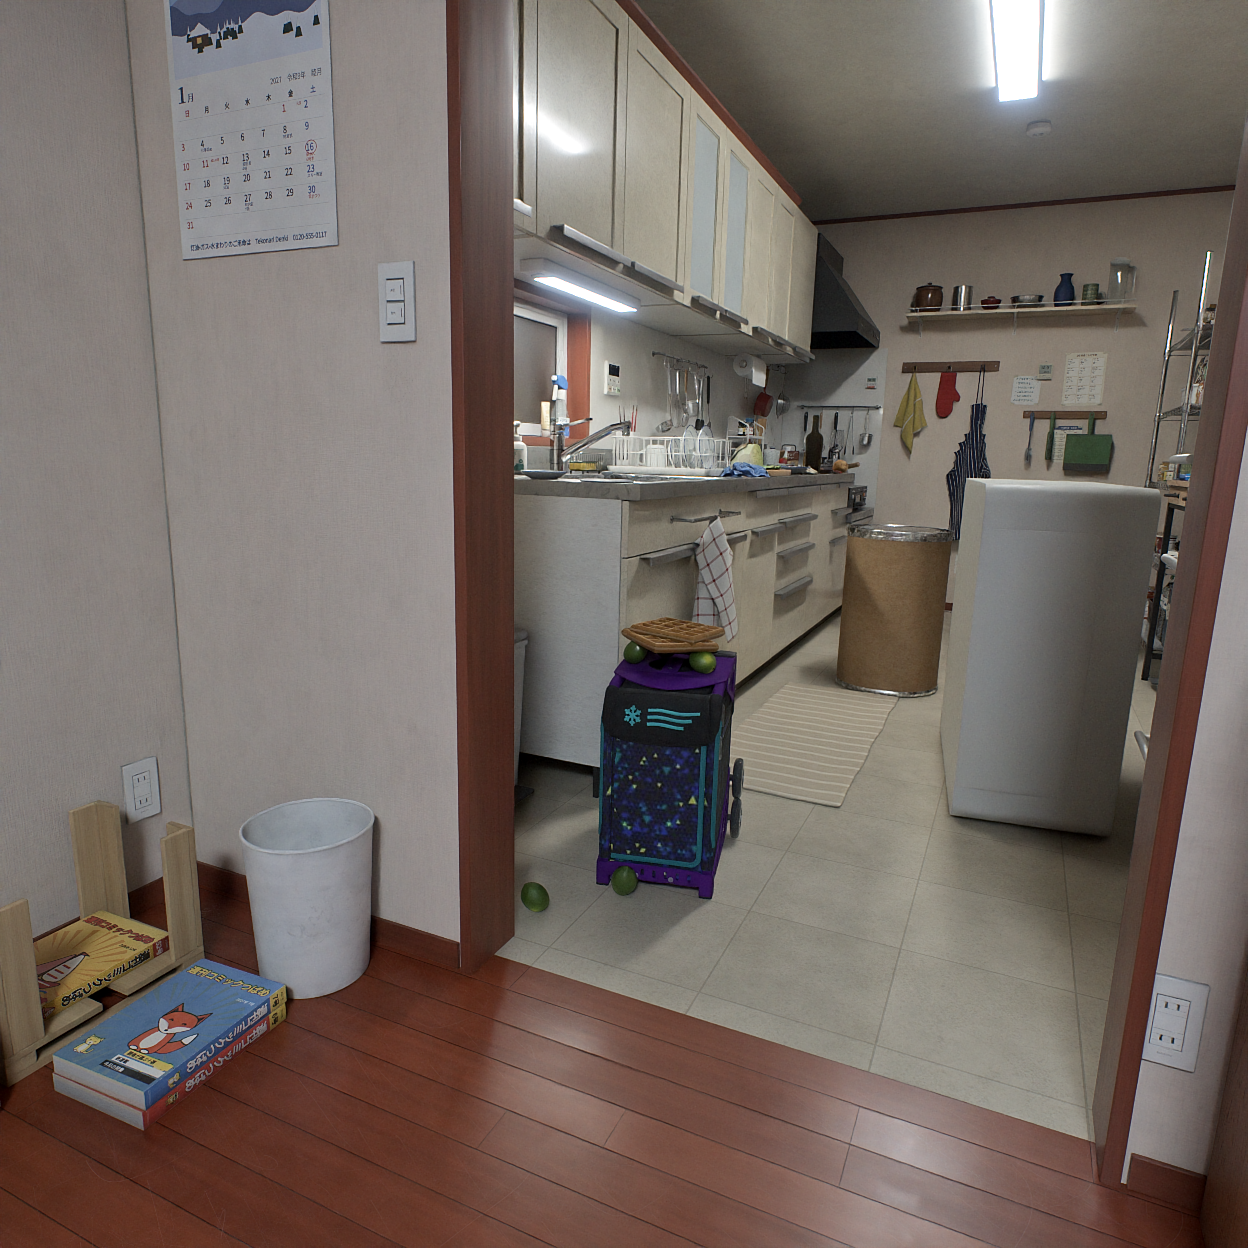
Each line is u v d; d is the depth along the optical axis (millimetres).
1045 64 3166
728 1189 1084
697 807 1766
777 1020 1413
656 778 1771
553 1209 1048
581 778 2439
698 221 3054
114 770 1607
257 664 1620
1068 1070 1315
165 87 1470
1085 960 1609
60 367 1440
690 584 2583
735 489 2790
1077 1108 1237
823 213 5162
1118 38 2959
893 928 1701
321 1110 1194
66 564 1485
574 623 2237
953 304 4971
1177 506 3401
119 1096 1164
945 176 4434
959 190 4655
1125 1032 1066
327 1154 1120
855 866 1956
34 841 1485
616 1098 1232
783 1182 1097
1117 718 2027
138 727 1643
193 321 1537
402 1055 1307
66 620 1495
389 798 1536
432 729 1467
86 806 1529
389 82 1285
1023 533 2013
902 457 5357
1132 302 4714
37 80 1361
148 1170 1088
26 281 1378
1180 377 4681
